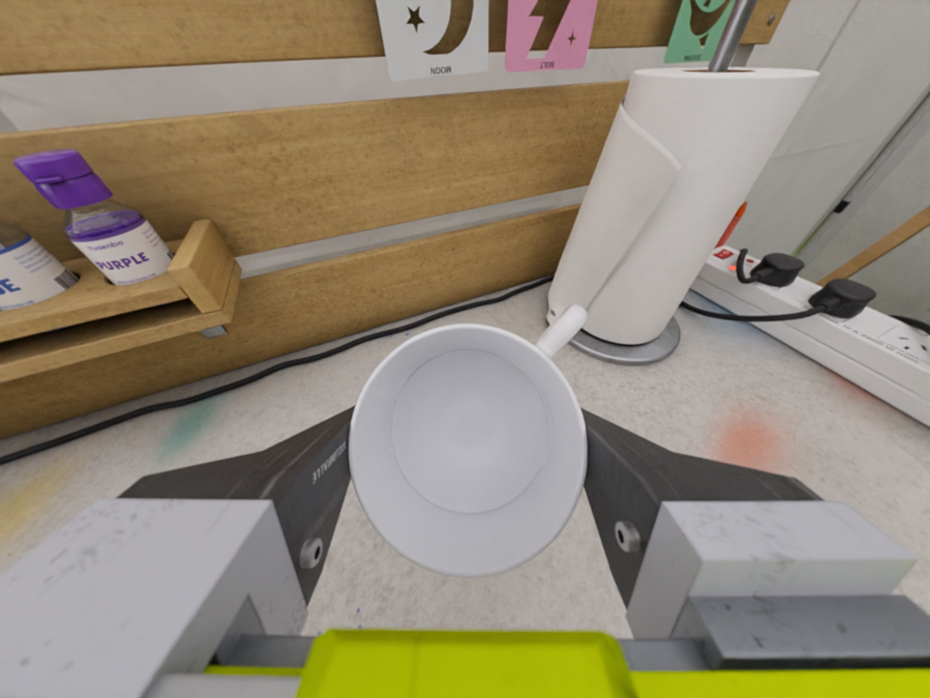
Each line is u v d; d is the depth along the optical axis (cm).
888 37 72.5
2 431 26.3
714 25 28.2
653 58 51.4
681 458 7.7
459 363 14.9
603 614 17.6
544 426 13.5
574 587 18.6
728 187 20.8
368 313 34.7
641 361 30.9
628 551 6.8
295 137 22.0
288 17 18.3
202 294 19.0
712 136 18.9
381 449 11.4
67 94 29.0
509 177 31.2
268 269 47.2
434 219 53.5
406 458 13.7
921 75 88.9
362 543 20.6
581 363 31.8
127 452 25.8
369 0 19.2
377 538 20.7
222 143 20.6
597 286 29.2
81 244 16.8
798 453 24.2
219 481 6.8
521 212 60.2
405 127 24.5
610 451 8.1
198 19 16.9
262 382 31.0
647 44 28.4
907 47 77.8
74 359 18.3
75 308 16.8
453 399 15.5
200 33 17.3
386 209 28.1
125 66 16.9
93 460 25.3
